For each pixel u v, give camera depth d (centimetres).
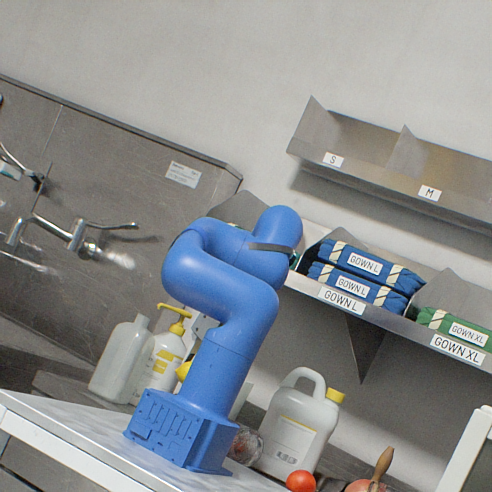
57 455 117.0
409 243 206.2
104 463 114.6
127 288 229.8
